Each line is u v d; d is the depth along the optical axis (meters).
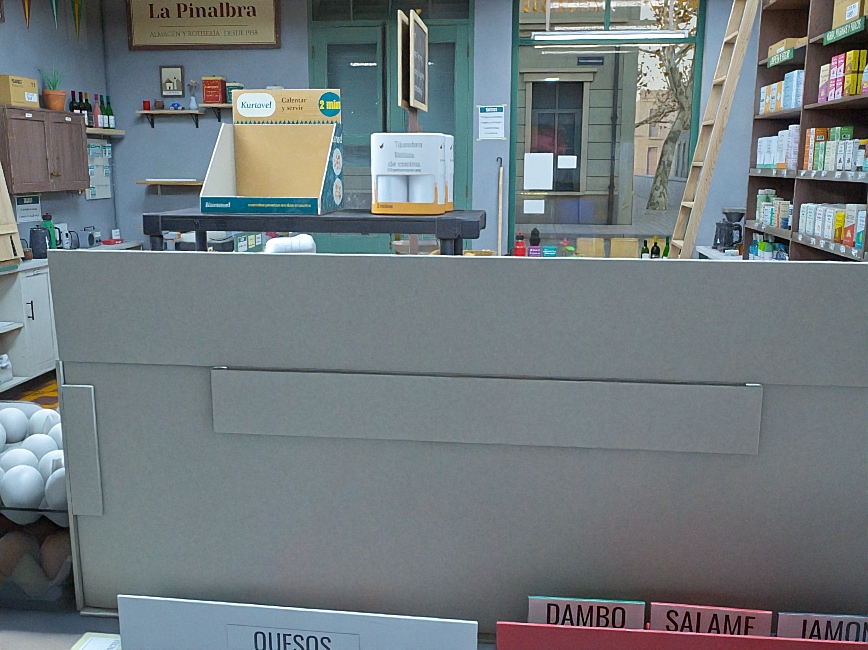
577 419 0.720
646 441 0.716
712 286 0.685
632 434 0.716
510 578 0.767
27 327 5.724
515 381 0.719
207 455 0.779
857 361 0.685
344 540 0.779
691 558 0.743
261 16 6.921
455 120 6.909
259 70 7.016
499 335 0.716
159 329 0.751
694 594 0.749
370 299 0.721
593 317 0.702
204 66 7.063
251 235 5.855
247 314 0.738
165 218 2.319
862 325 0.678
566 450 0.737
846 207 3.859
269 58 6.987
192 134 7.187
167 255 0.734
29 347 5.753
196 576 0.805
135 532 0.804
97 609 0.823
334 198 2.460
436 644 0.656
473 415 0.730
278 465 0.772
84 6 6.807
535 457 0.742
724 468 0.724
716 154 5.091
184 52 7.061
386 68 6.888
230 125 2.552
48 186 5.979
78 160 6.381
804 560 0.731
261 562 0.794
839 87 3.989
